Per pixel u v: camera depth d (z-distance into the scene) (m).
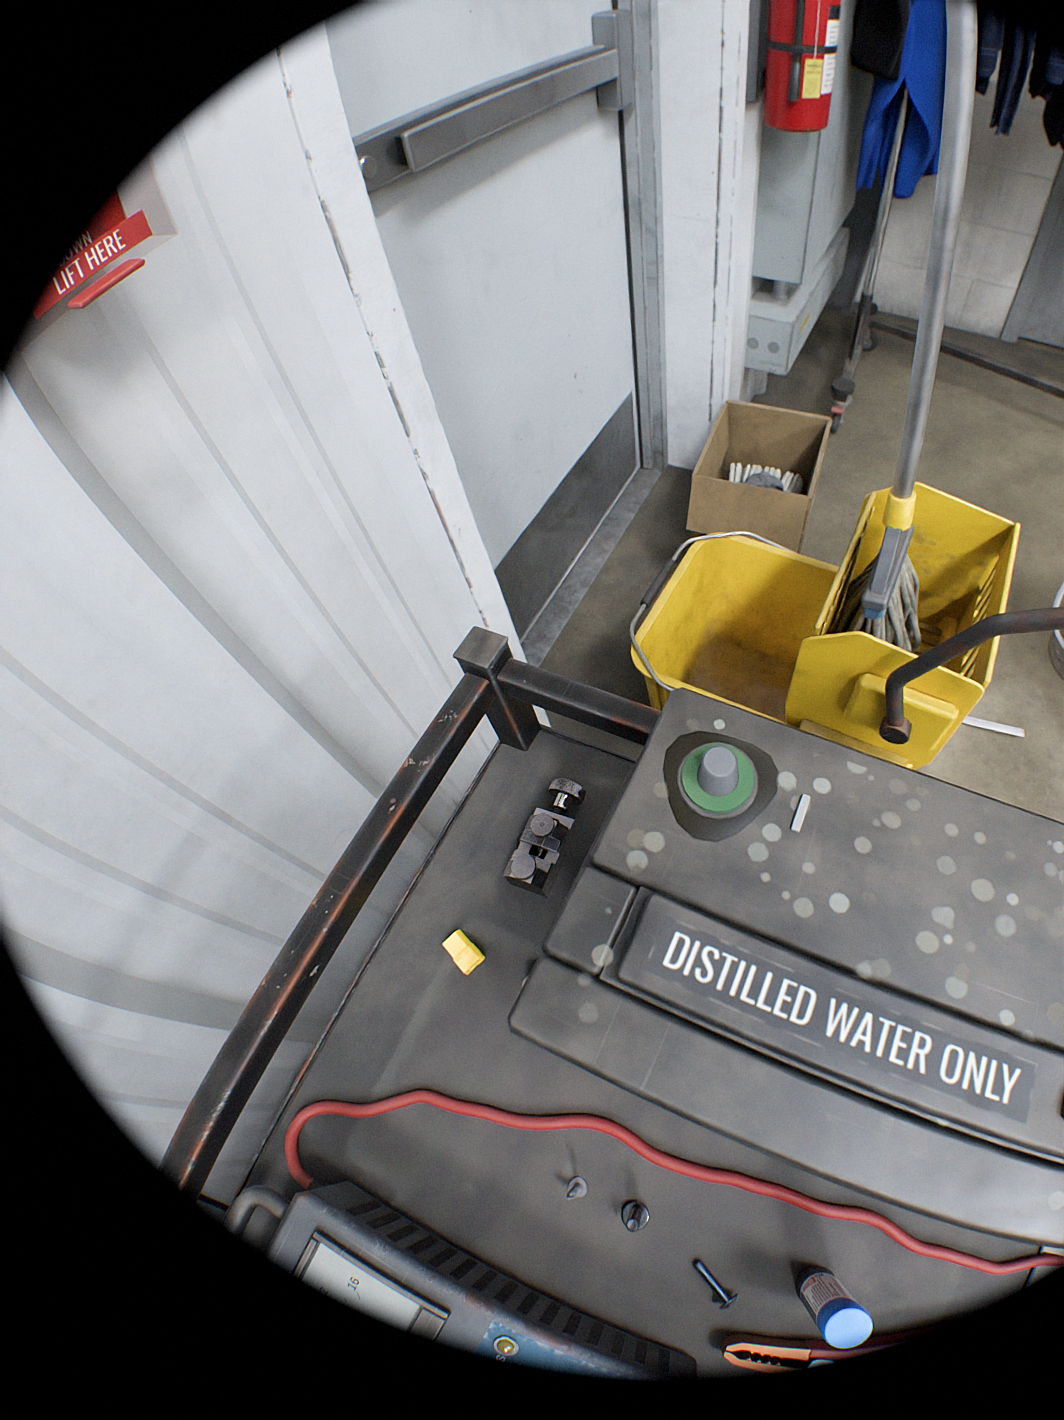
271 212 0.430
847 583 1.018
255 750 0.586
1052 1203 0.190
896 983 0.240
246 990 0.670
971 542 0.923
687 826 0.277
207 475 0.460
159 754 0.493
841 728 0.913
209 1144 0.283
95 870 0.451
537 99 0.842
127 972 0.503
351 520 0.626
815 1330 0.308
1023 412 2.068
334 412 0.564
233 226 0.406
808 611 1.216
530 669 0.447
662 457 1.853
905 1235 0.334
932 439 1.976
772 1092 0.219
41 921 0.408
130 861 0.488
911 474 0.708
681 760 0.295
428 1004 0.424
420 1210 0.351
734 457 1.685
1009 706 1.417
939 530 0.933
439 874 0.478
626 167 1.226
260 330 0.460
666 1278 0.331
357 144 0.638
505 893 0.469
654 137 1.173
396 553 0.713
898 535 0.766
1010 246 2.081
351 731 0.733
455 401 1.017
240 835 0.603
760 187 1.440
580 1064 0.228
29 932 0.396
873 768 0.292
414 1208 0.351
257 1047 0.310
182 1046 0.553
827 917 0.255
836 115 1.369
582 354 1.355
